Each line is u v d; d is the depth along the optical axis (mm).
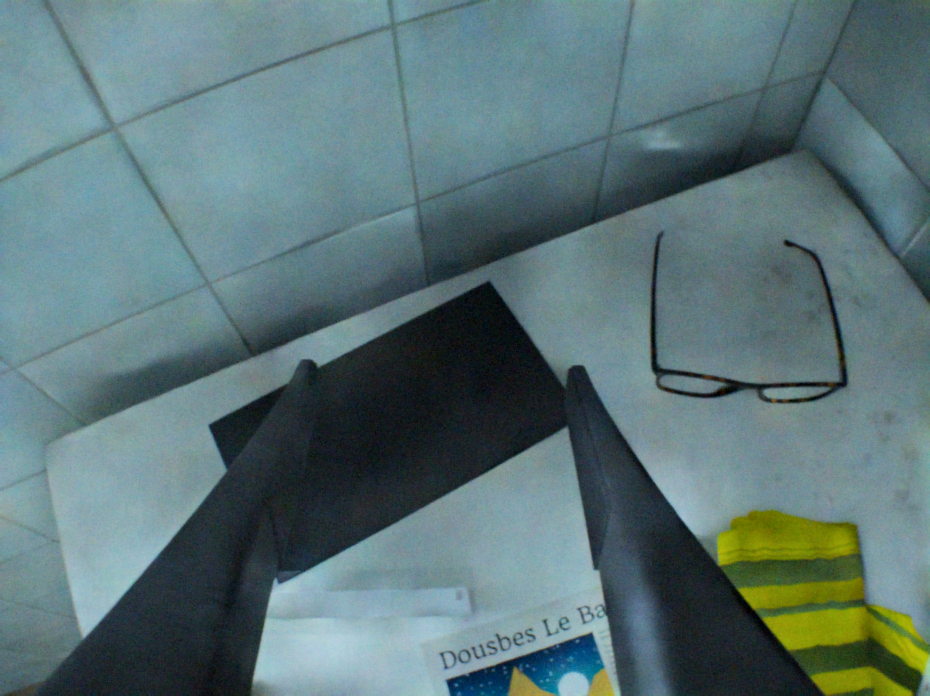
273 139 388
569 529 445
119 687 102
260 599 142
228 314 507
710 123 552
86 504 460
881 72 485
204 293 475
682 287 522
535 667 407
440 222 522
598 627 416
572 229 607
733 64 496
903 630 398
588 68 443
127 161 354
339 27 342
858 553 416
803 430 467
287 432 171
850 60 512
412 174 464
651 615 122
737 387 454
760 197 559
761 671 109
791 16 469
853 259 529
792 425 469
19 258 371
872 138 528
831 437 464
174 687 104
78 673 103
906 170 505
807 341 498
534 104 453
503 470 464
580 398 190
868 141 534
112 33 287
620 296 520
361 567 439
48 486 596
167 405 493
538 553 439
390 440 473
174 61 317
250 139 381
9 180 325
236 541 135
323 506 454
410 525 450
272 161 402
